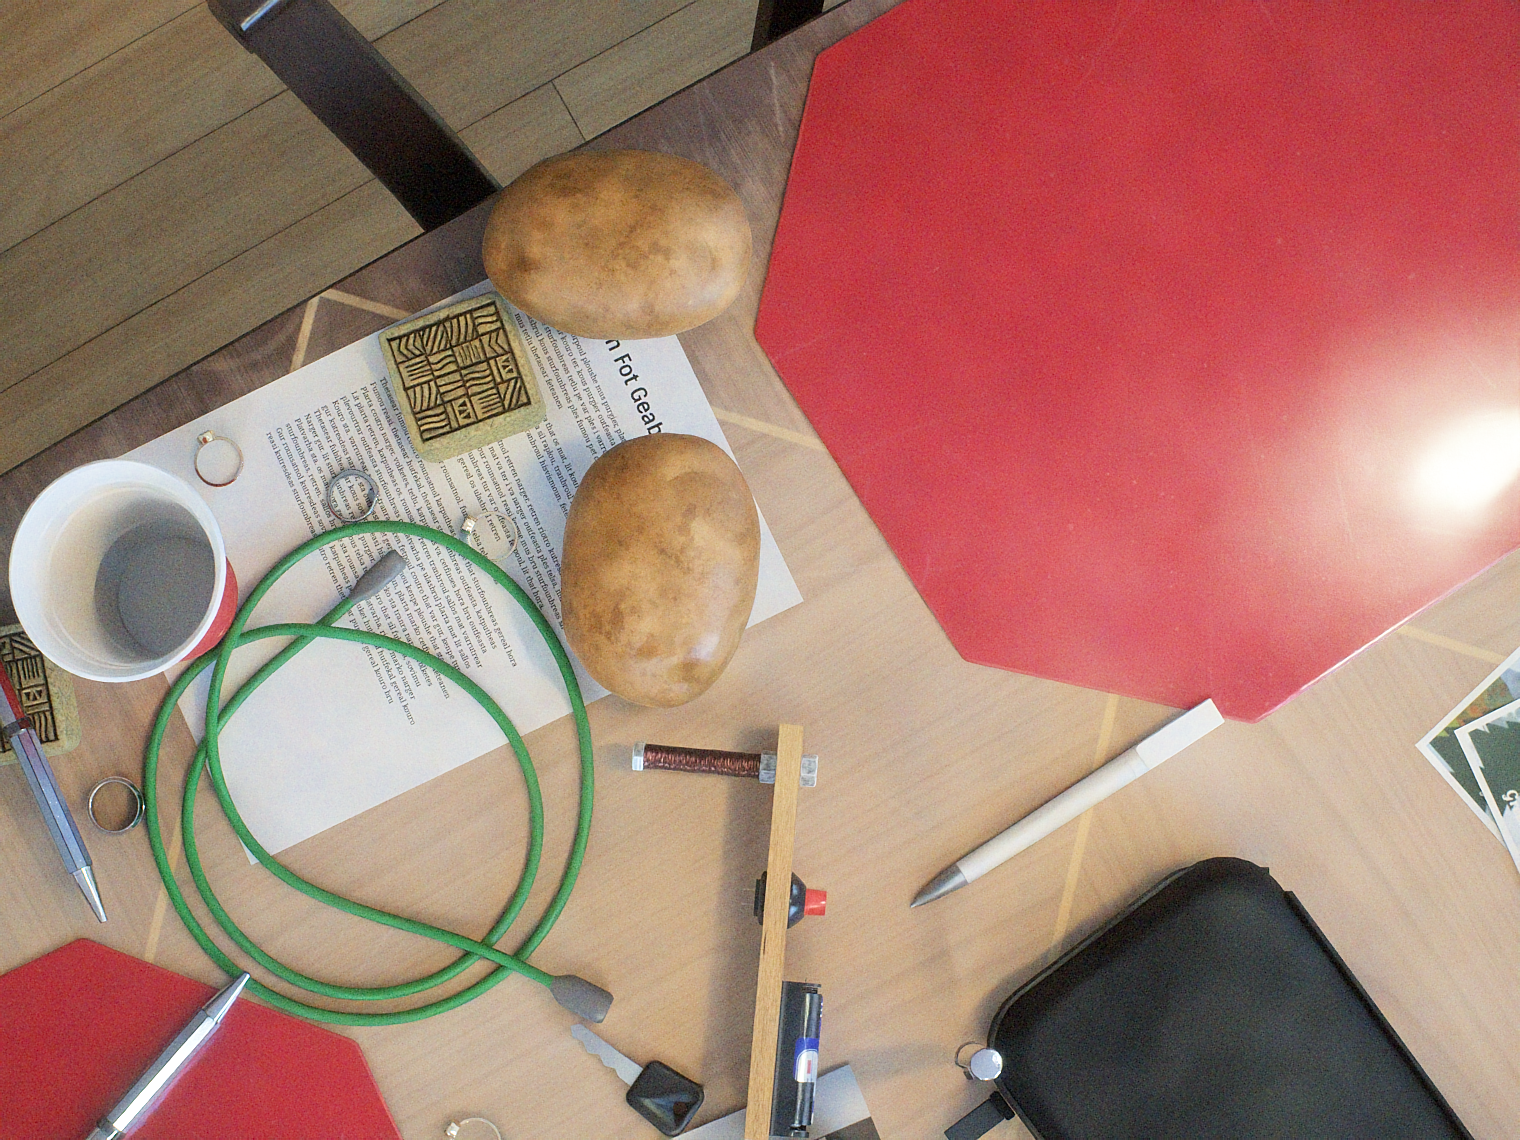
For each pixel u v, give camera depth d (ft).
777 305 3.828
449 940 3.722
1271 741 3.780
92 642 3.588
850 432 3.811
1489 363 3.826
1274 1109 3.607
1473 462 3.812
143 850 3.758
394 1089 3.728
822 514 3.808
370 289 3.837
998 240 3.839
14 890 3.751
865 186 3.846
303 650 3.785
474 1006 3.740
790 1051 3.626
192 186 6.359
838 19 3.878
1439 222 3.845
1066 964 3.670
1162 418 3.815
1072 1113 3.606
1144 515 3.802
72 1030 3.725
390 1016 3.723
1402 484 3.808
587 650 3.639
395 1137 3.713
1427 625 3.797
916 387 3.818
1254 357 3.825
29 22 6.398
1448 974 3.749
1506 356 3.827
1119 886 3.760
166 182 6.360
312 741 3.773
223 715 3.760
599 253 3.633
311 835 3.760
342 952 3.746
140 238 6.347
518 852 3.761
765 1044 3.615
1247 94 3.862
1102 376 3.821
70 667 3.421
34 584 3.480
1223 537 3.799
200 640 3.582
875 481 3.805
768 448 3.817
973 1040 3.738
